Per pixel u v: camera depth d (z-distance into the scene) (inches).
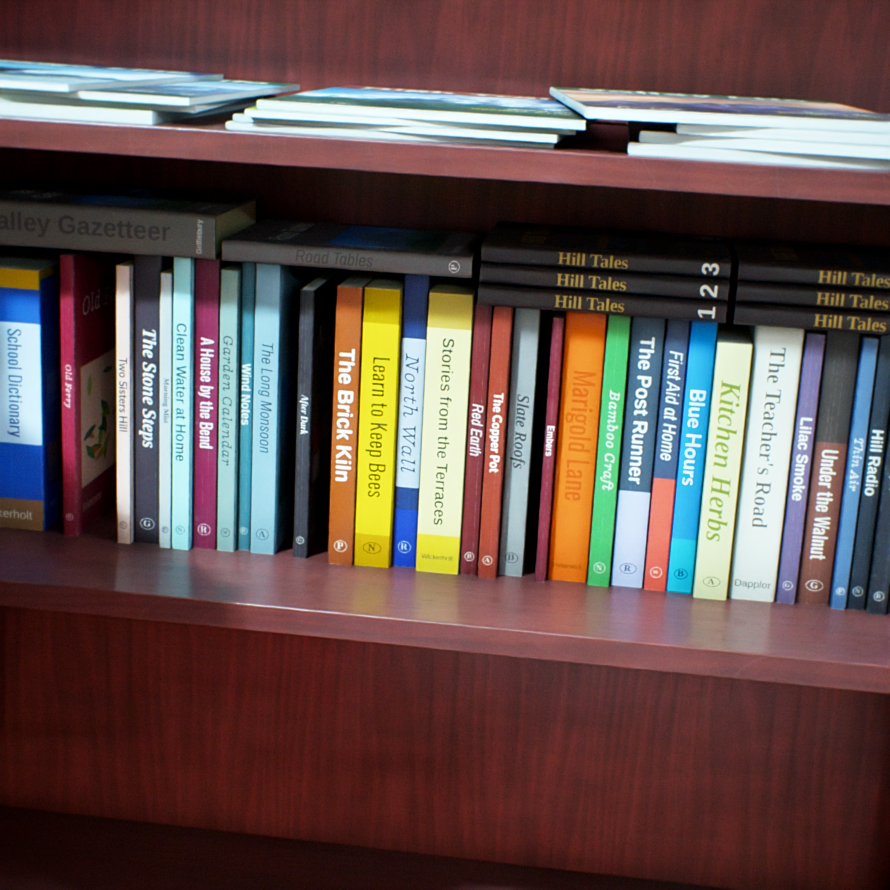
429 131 43.97
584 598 49.48
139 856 61.63
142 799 64.04
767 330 47.89
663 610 48.83
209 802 63.68
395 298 48.95
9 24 56.73
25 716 63.78
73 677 63.05
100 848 62.05
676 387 48.75
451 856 62.87
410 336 49.47
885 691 45.65
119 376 50.76
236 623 47.79
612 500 49.86
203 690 62.44
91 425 53.19
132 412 51.25
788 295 47.11
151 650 62.30
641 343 48.66
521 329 49.03
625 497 49.97
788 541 49.45
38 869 60.34
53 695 63.37
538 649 46.73
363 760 62.30
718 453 48.80
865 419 48.09
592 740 60.81
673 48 53.95
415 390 49.90
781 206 54.81
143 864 61.08
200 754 63.18
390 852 62.89
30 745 64.09
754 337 48.11
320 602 47.99
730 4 53.34
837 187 42.26
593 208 55.67
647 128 44.37
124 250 49.33
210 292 49.86
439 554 50.90
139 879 60.03
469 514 50.52
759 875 61.33
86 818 64.24
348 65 55.52
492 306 48.73
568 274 47.82
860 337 47.77
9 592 48.53
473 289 49.78
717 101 49.23
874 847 60.40
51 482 53.33
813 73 53.56
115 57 56.53
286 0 55.24
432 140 44.16
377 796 62.62
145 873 60.46
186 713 62.80
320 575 50.25
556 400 49.14
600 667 60.01
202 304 49.99
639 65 54.24
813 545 49.58
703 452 49.22
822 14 53.04
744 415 48.40
